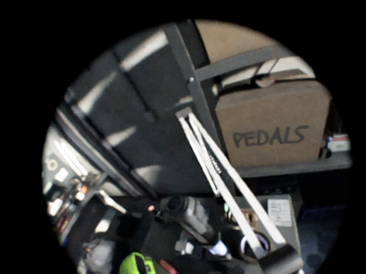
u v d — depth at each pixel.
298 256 0.102
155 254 0.541
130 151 1.377
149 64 0.741
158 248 0.556
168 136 1.135
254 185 0.914
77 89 0.920
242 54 0.304
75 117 1.063
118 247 1.392
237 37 0.290
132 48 0.676
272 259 0.109
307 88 0.351
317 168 0.499
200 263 0.458
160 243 0.569
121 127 1.158
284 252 0.109
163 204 0.723
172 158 1.328
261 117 0.444
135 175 1.609
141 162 1.478
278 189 0.811
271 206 0.500
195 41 0.617
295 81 0.411
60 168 1.310
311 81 0.376
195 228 0.247
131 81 0.837
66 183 1.360
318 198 0.966
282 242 0.119
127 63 0.749
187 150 1.209
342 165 0.454
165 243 0.561
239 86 0.560
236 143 0.550
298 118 0.409
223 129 0.517
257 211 0.142
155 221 0.663
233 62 0.315
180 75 0.765
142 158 1.422
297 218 0.976
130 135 1.210
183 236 0.542
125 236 1.566
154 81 0.817
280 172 0.560
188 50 0.657
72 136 1.305
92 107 1.044
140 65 0.752
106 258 1.238
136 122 1.088
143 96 0.907
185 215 0.216
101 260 1.196
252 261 0.364
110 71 0.798
